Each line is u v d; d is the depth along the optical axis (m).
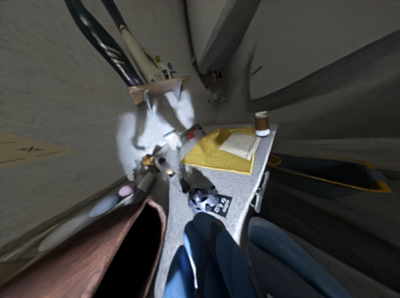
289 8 0.487
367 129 0.613
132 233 0.170
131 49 0.373
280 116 0.719
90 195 0.452
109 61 0.342
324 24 0.462
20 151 0.361
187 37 0.632
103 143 0.431
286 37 0.501
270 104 0.718
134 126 0.527
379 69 0.529
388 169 0.683
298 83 0.603
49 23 0.366
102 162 0.443
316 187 0.609
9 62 0.344
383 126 0.596
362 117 0.596
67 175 0.405
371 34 0.442
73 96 0.378
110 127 0.436
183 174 0.332
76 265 0.094
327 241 0.535
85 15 0.317
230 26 0.445
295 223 0.573
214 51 0.492
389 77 0.531
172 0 0.561
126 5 0.452
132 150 0.546
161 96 0.599
